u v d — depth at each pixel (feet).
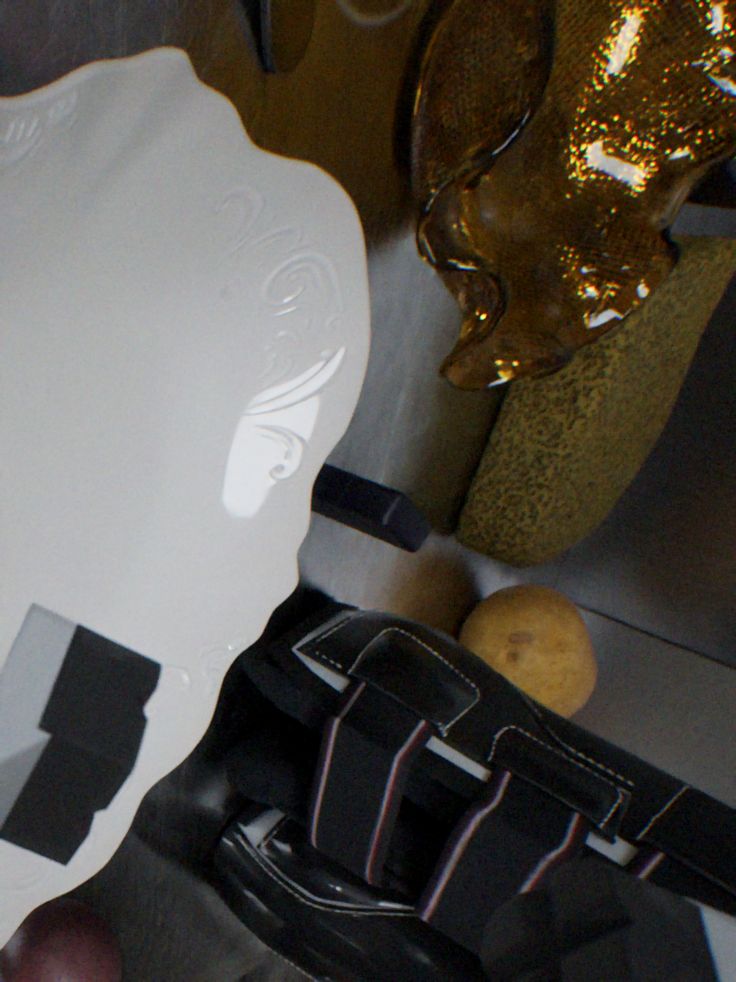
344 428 1.018
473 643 1.765
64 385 0.894
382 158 1.028
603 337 1.305
